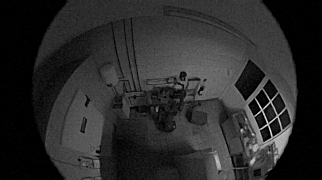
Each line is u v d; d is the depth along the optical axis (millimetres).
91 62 1357
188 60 1932
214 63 2066
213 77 2492
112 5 160
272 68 790
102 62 1558
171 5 284
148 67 1934
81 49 1113
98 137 1271
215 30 1336
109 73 1480
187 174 815
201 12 323
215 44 1619
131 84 2237
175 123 2528
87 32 909
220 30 1320
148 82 2077
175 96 2290
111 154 1521
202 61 1989
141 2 214
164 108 1825
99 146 1142
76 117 790
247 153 1067
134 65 1825
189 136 2468
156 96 2259
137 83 2243
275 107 765
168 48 1647
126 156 1868
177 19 1179
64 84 627
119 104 2315
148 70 1998
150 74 2097
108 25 1004
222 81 2717
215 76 2469
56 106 419
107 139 1611
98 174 709
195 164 646
